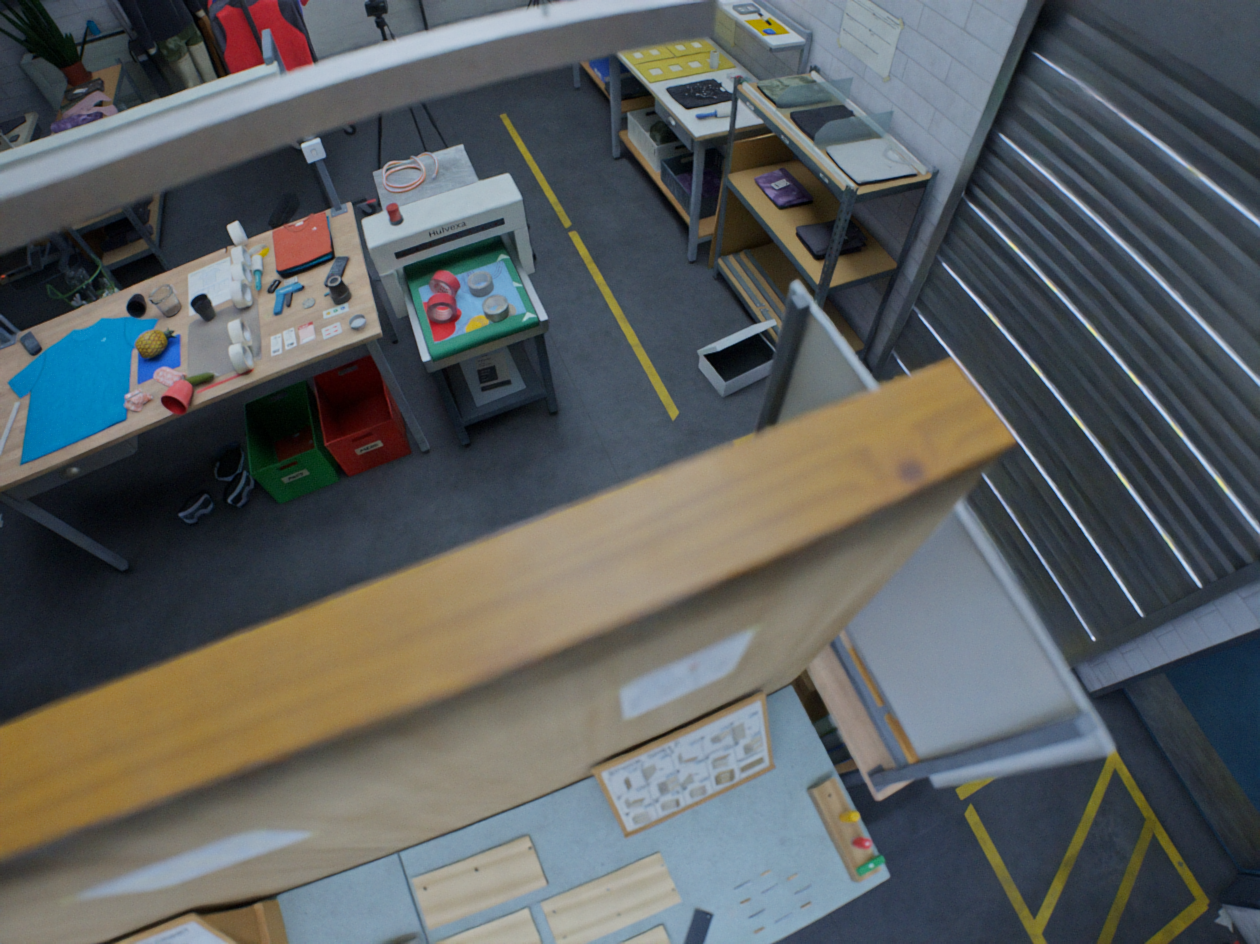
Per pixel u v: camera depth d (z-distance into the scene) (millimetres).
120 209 3312
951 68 2081
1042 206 1940
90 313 2451
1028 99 1816
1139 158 1555
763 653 1127
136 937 1137
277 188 4266
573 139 4447
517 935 1471
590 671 713
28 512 2216
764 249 3653
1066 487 2274
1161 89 1424
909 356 2943
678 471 665
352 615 587
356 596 596
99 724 523
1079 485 2203
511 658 570
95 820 482
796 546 629
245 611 2716
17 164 1690
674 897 1523
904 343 2935
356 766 667
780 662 1333
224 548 2868
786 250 2853
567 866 1574
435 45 751
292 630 578
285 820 772
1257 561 1561
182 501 2992
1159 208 1558
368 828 1073
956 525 940
